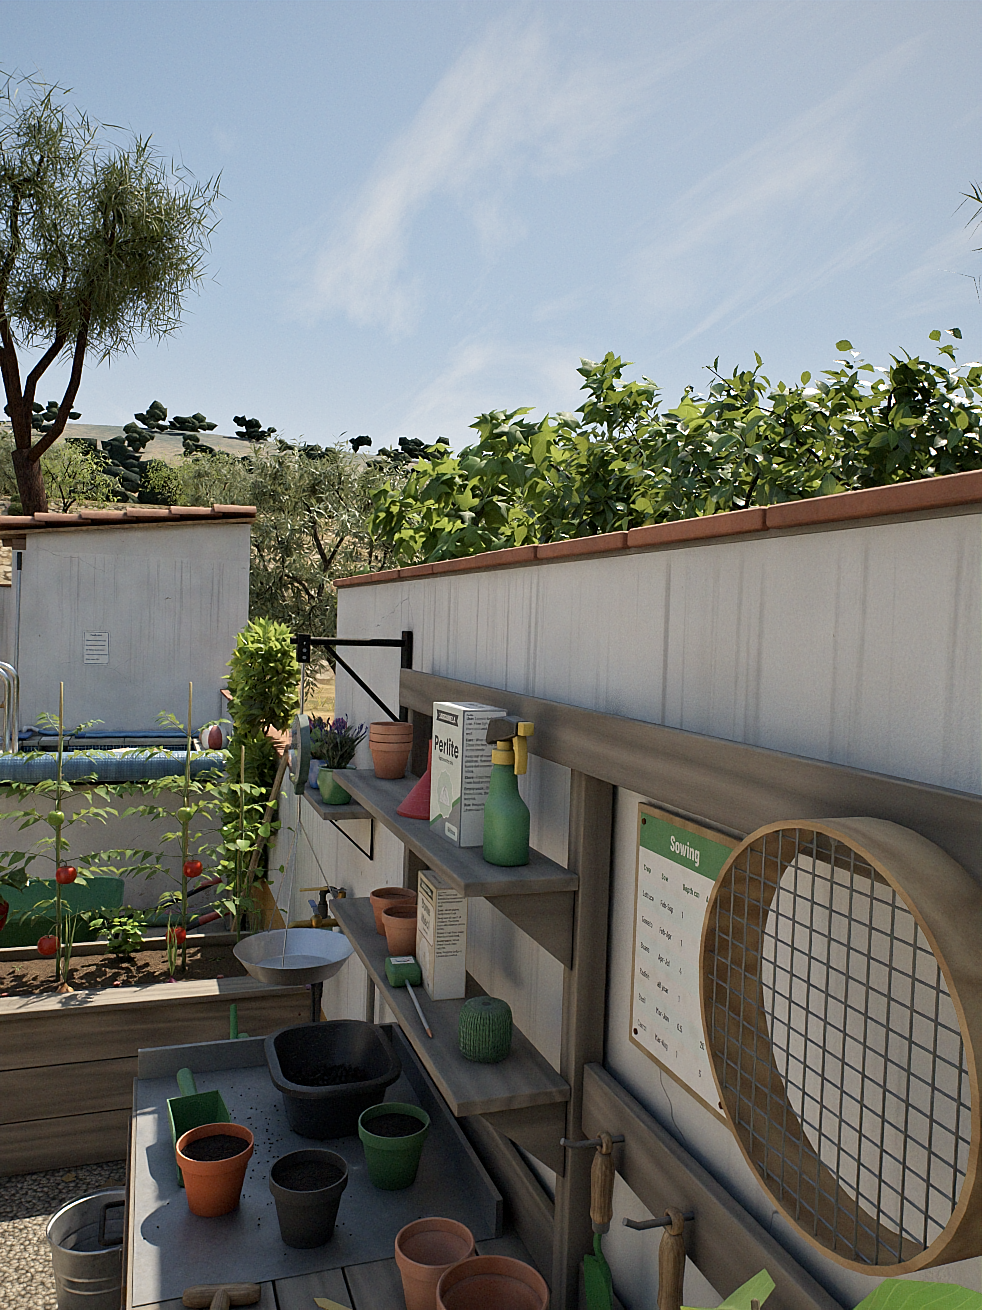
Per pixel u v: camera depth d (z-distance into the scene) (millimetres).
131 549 7847
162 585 7938
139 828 5707
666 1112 1152
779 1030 952
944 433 3518
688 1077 1080
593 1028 1286
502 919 1689
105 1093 3169
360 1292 1367
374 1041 1960
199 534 8015
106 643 7814
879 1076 822
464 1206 1573
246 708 4644
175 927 3351
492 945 1735
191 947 3875
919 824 690
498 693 1523
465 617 1920
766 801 861
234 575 8123
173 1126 1661
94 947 3761
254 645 4557
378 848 2592
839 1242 683
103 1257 2356
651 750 1058
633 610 1255
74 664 7745
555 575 1499
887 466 3751
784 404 3743
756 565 1003
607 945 1307
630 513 4679
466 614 1914
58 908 3455
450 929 1555
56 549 7664
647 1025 1170
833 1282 871
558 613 1485
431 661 2144
